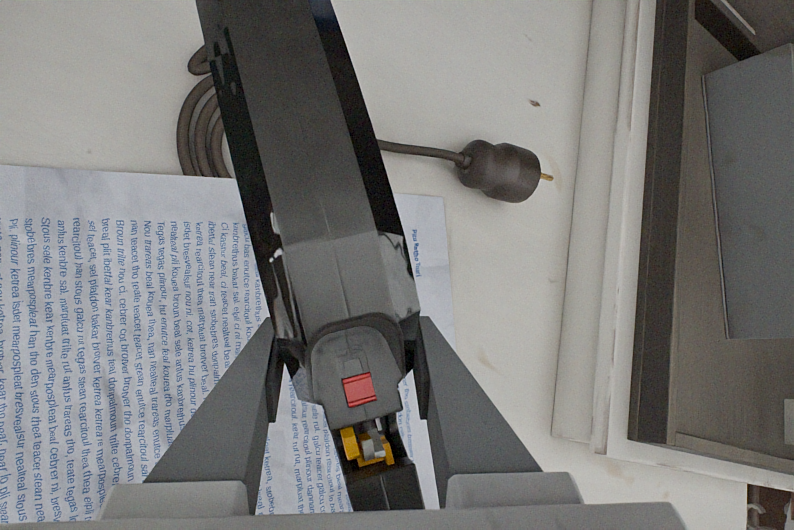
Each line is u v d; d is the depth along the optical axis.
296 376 0.163
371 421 0.197
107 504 0.118
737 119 0.441
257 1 0.161
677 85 0.414
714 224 0.452
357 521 0.105
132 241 0.261
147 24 0.277
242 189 0.145
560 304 0.426
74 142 0.254
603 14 0.476
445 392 0.158
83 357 0.245
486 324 0.381
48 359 0.238
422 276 0.354
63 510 0.234
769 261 0.421
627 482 0.448
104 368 0.249
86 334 0.247
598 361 0.381
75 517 0.236
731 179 0.443
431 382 0.162
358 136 0.150
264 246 0.142
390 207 0.148
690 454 0.411
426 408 0.169
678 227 0.384
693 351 0.415
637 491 0.454
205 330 0.276
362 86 0.345
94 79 0.261
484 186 0.364
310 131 0.147
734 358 0.447
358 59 0.345
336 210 0.143
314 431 0.301
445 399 0.155
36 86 0.248
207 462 0.133
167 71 0.280
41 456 0.232
